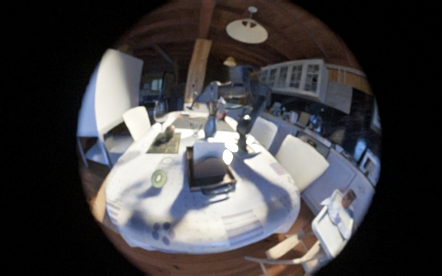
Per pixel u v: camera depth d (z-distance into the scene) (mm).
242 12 495
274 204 268
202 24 747
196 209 222
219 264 362
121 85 543
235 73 287
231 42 1506
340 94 743
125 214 104
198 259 371
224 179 342
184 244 121
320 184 855
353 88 411
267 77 2316
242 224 197
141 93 4614
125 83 610
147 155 348
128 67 514
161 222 149
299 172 602
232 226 190
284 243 367
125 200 140
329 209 199
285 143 800
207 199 261
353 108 540
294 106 1904
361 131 439
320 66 791
